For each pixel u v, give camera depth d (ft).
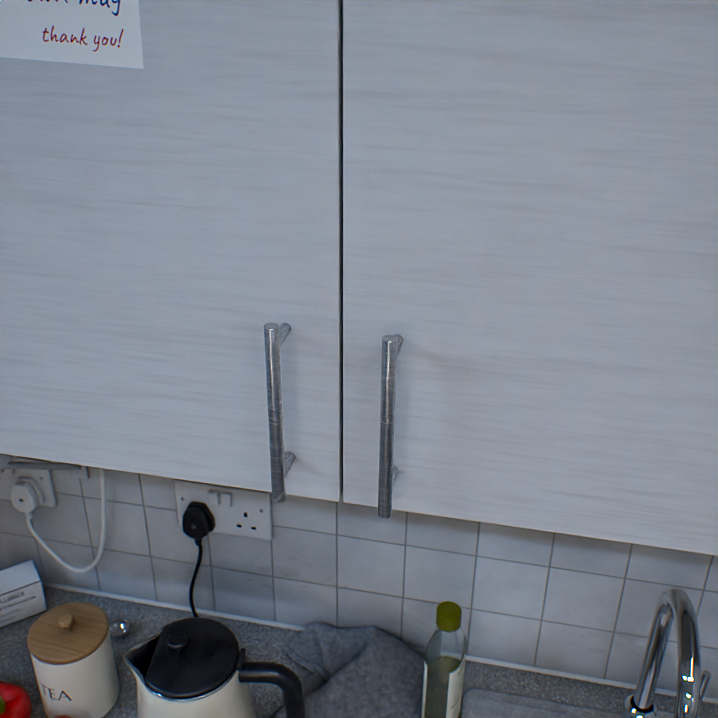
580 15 1.740
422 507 2.419
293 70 1.923
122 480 4.067
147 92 2.024
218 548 4.136
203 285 2.239
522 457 2.267
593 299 2.017
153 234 2.201
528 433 2.228
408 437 2.318
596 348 2.074
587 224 1.937
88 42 1.995
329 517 3.887
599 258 1.967
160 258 2.230
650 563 3.609
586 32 1.752
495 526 3.701
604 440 2.187
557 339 2.085
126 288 2.297
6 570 4.337
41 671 3.607
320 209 2.065
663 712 3.570
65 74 2.049
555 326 2.071
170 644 3.168
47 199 2.223
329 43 1.877
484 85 1.846
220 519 4.006
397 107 1.909
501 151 1.903
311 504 3.875
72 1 1.958
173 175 2.110
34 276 2.346
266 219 2.110
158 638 3.348
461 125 1.896
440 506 2.403
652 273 1.956
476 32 1.799
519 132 1.875
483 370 2.171
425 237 2.038
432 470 2.352
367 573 3.995
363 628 4.111
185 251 2.203
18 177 2.211
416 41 1.835
